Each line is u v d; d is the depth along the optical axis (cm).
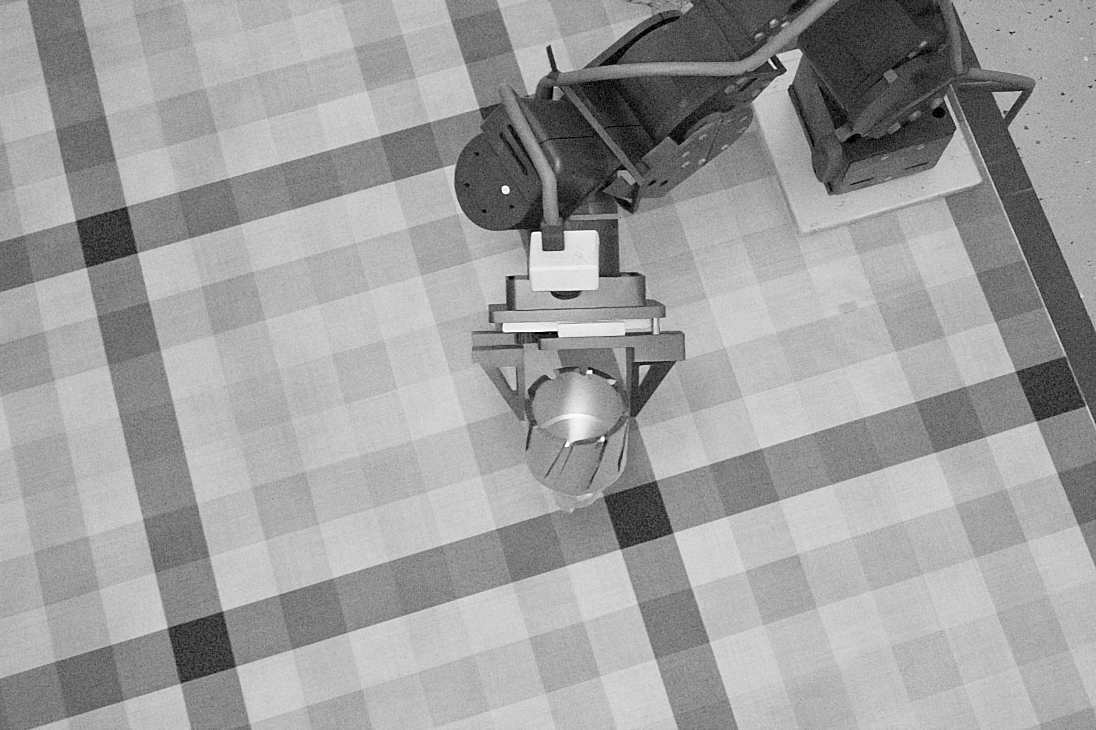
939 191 111.0
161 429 106.8
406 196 112.2
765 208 111.9
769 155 112.6
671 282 110.2
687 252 110.9
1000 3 198.7
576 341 85.8
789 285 110.1
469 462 106.1
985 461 106.2
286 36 116.1
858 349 108.7
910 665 102.0
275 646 102.3
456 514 105.0
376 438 106.7
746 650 102.3
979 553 104.3
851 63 94.9
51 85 114.9
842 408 107.4
